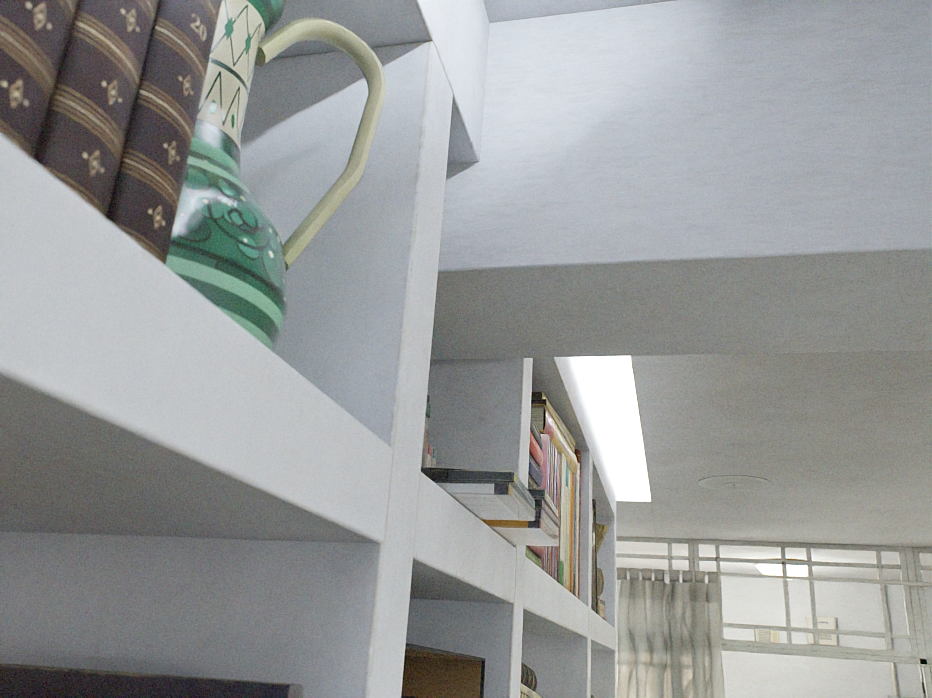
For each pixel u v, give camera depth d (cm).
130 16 32.1
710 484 282.2
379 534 52.2
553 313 87.3
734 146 77.1
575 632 155.1
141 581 55.7
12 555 58.7
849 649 364.8
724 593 510.0
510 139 83.2
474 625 95.6
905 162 72.7
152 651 53.8
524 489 73.6
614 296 82.4
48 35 27.8
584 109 82.4
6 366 23.3
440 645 95.7
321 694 50.3
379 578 52.2
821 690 480.1
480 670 91.4
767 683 487.4
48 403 26.0
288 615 52.5
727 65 80.5
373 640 50.9
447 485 69.6
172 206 34.4
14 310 23.6
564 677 173.1
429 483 63.3
